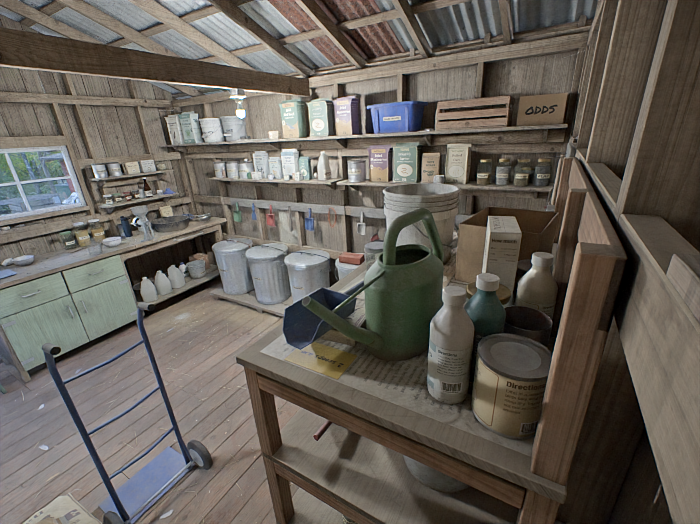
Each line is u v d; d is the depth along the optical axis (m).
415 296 0.583
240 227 4.267
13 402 2.541
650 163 0.363
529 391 0.428
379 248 0.976
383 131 2.496
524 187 2.165
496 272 0.704
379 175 2.746
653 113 0.349
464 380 0.511
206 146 3.910
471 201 2.596
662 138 0.352
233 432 2.176
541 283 0.592
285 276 3.617
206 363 2.863
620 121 0.804
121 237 3.584
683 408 0.175
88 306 3.044
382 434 0.537
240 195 4.058
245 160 3.604
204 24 2.614
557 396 0.364
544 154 2.319
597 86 1.243
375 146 2.715
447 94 2.502
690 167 0.348
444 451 0.466
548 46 2.042
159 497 1.791
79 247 3.309
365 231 3.306
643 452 0.455
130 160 3.701
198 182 4.389
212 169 4.157
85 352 3.112
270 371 0.626
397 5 1.962
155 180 4.001
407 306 0.584
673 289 0.215
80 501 1.802
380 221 3.179
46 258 3.029
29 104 2.996
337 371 0.611
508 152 2.350
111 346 3.184
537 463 0.407
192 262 4.254
